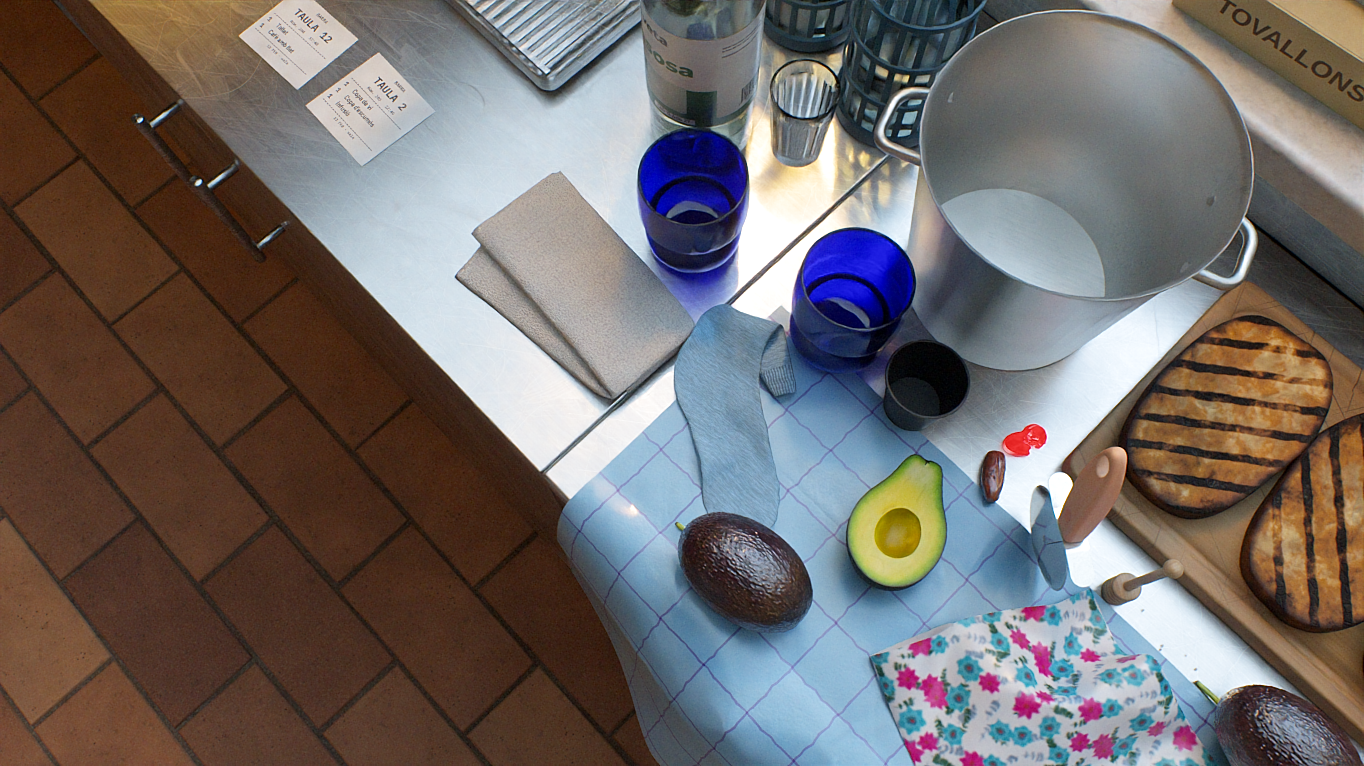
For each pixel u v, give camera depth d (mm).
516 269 902
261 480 1769
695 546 786
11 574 1727
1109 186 872
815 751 795
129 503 1763
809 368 890
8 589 1720
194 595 1712
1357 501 813
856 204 936
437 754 1634
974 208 930
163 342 1846
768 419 876
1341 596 790
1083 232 922
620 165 951
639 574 839
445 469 1769
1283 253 916
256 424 1800
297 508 1754
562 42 963
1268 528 805
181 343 1845
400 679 1669
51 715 1659
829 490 858
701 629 824
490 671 1669
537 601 1701
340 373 1823
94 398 1816
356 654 1680
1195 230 769
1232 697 763
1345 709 781
